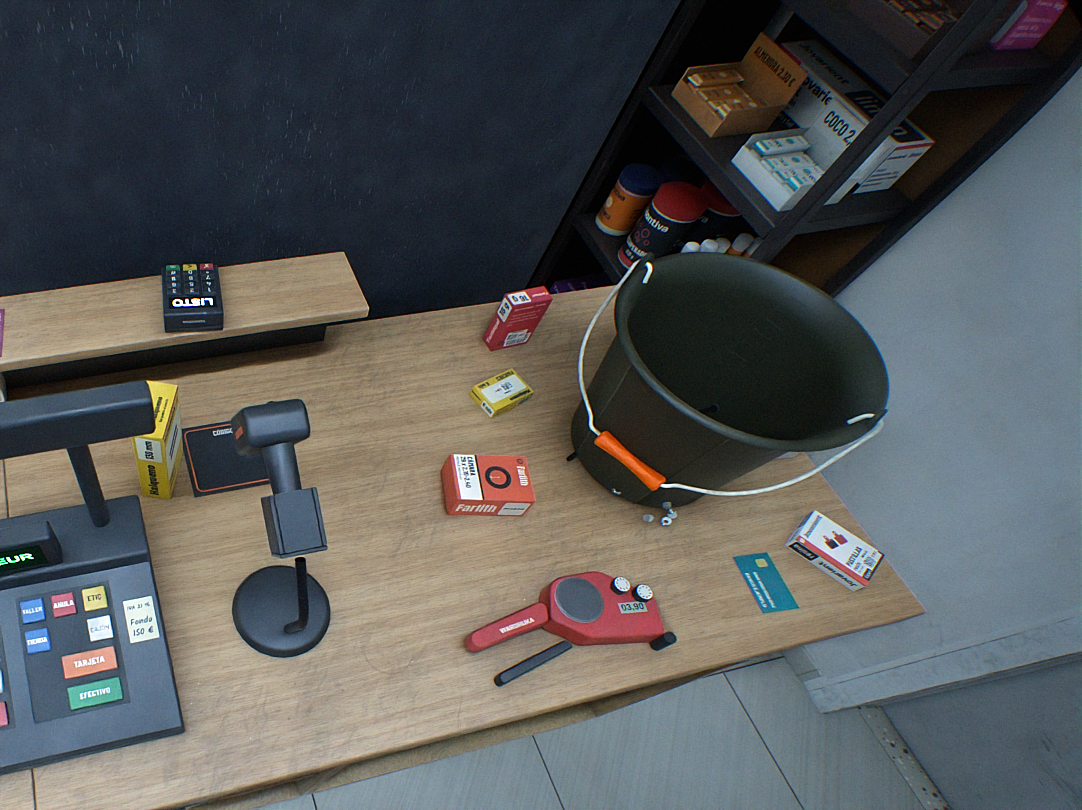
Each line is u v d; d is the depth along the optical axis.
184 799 0.748
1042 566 1.281
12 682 0.749
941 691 1.604
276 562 0.891
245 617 0.835
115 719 0.752
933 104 1.305
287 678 0.818
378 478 0.962
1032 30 1.095
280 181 0.952
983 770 1.579
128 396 0.605
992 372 1.297
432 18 0.803
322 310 0.910
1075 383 1.187
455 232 1.118
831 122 1.335
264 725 0.790
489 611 0.873
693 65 1.591
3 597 0.770
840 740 1.737
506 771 1.660
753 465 0.823
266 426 0.662
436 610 0.870
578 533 0.935
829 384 0.835
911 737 1.718
